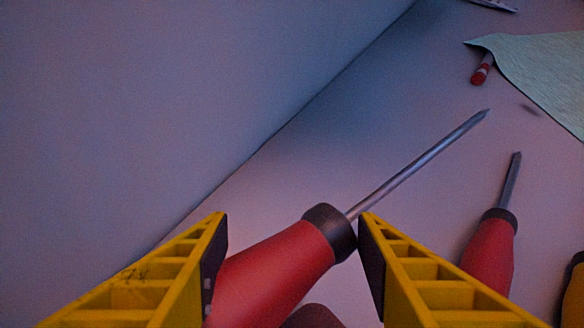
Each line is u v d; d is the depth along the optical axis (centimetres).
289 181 32.6
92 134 19.4
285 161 34.1
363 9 43.9
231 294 13.4
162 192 26.3
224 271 13.9
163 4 19.7
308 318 22.9
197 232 14.1
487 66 46.6
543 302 27.0
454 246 29.5
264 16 27.8
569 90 46.2
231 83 27.8
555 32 57.2
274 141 35.8
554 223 32.0
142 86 20.8
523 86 45.9
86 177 20.2
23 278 19.5
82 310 9.0
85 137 19.1
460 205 32.4
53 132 17.5
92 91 18.3
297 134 36.8
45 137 17.3
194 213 29.5
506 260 25.7
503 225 28.4
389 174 34.2
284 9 29.7
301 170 33.6
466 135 38.9
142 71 20.4
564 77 48.2
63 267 21.5
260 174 32.8
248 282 13.6
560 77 48.1
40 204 18.5
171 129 24.3
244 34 26.7
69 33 16.3
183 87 23.6
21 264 19.1
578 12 63.0
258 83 31.0
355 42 46.2
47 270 20.6
